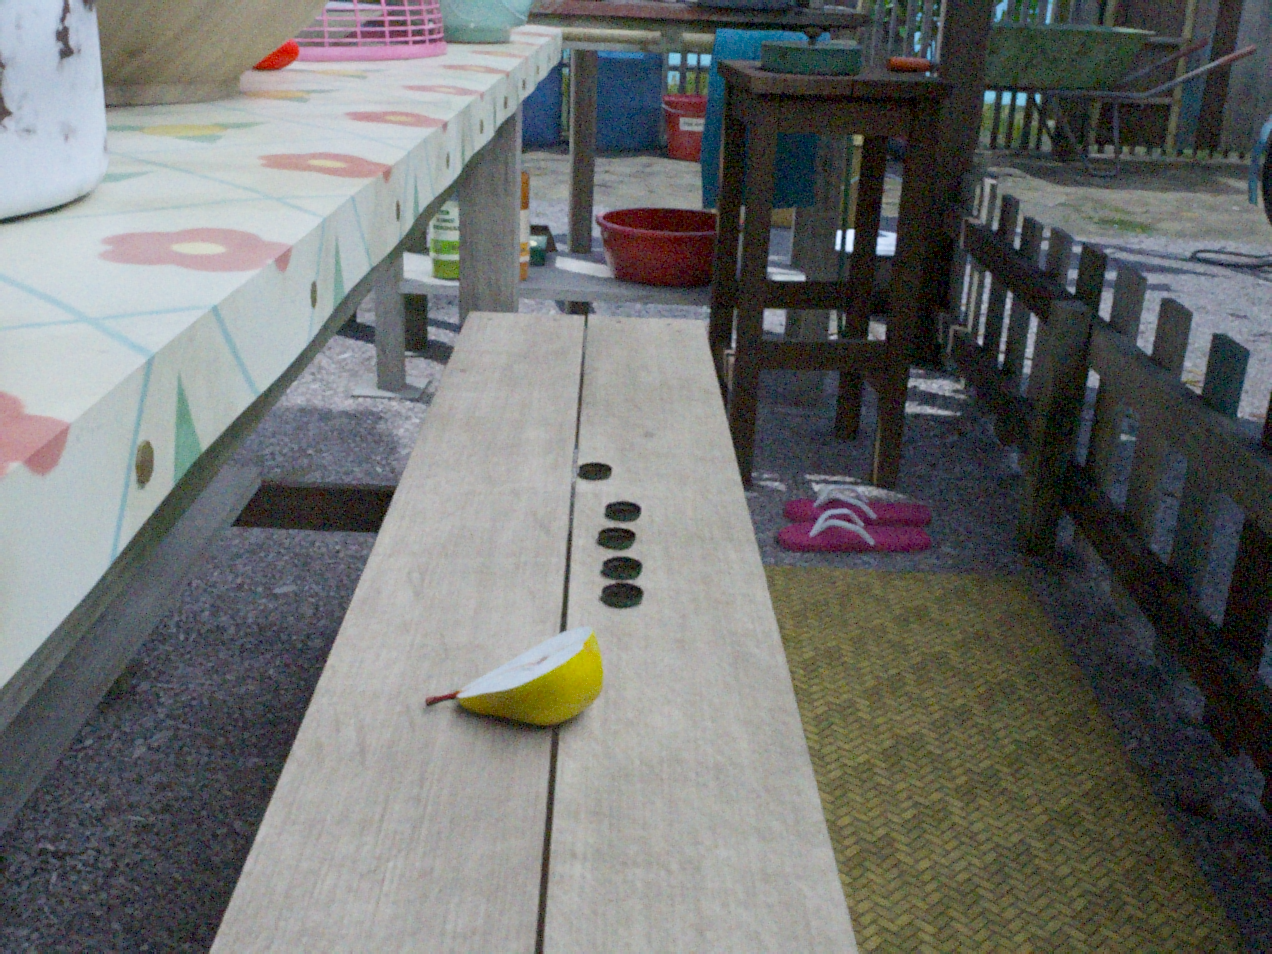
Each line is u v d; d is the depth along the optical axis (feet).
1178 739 5.501
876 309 11.971
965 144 9.982
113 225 1.382
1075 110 22.410
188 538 5.147
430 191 2.255
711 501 3.664
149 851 4.559
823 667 5.925
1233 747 5.264
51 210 1.441
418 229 3.367
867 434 8.924
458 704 2.624
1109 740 5.456
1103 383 6.840
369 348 10.343
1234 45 22.285
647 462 3.922
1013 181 20.009
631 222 9.909
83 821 4.697
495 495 3.639
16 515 0.769
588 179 10.866
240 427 1.913
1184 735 5.532
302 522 5.944
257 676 5.670
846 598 6.580
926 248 10.245
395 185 1.905
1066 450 6.951
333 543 6.957
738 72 7.443
